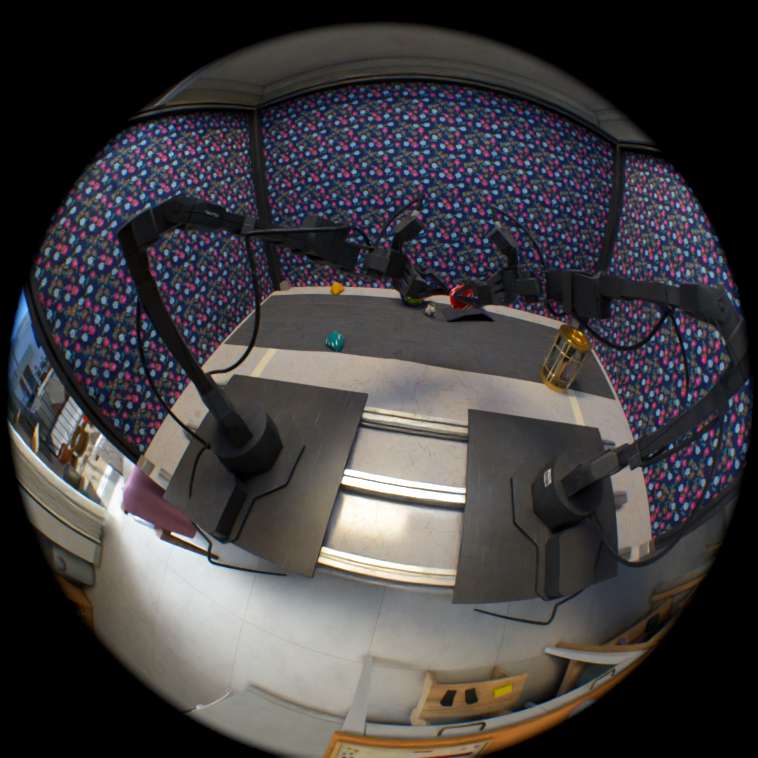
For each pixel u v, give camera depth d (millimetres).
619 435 462
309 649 615
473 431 466
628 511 317
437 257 809
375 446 493
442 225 709
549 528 312
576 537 255
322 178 628
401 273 408
